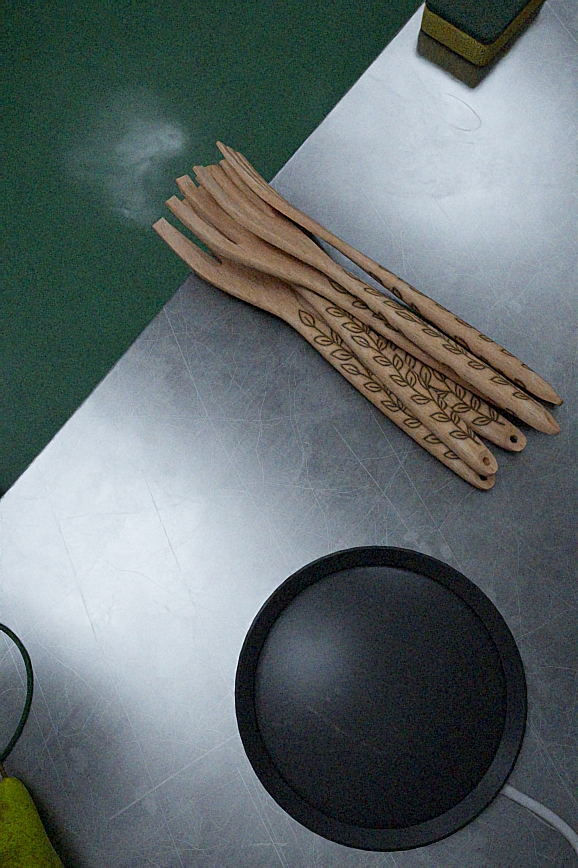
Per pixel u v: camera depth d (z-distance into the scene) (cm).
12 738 51.7
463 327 56.3
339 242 57.5
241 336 59.0
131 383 58.2
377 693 51.0
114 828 50.6
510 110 63.8
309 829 48.4
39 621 53.9
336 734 50.4
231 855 50.1
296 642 51.9
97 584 54.5
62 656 53.3
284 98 163.5
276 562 54.8
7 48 167.3
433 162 62.6
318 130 63.5
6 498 56.1
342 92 163.7
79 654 53.4
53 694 52.7
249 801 50.9
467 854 50.0
